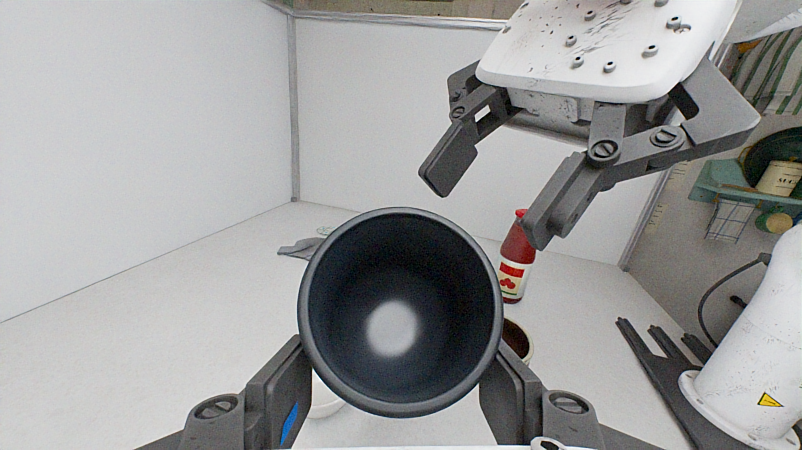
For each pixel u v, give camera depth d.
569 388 0.462
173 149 0.656
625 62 0.119
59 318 0.473
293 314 0.546
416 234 0.138
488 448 0.050
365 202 1.089
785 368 0.354
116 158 0.555
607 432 0.071
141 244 0.630
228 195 0.833
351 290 0.173
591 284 0.792
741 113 0.104
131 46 0.543
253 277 0.640
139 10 0.543
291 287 0.622
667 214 1.240
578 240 0.933
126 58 0.539
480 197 0.968
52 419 0.336
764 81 0.847
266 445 0.079
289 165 1.080
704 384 0.431
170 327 0.483
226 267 0.663
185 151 0.684
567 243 0.945
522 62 0.148
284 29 0.915
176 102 0.641
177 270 0.631
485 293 0.116
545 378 0.475
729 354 0.403
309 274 0.105
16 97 0.422
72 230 0.513
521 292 0.641
